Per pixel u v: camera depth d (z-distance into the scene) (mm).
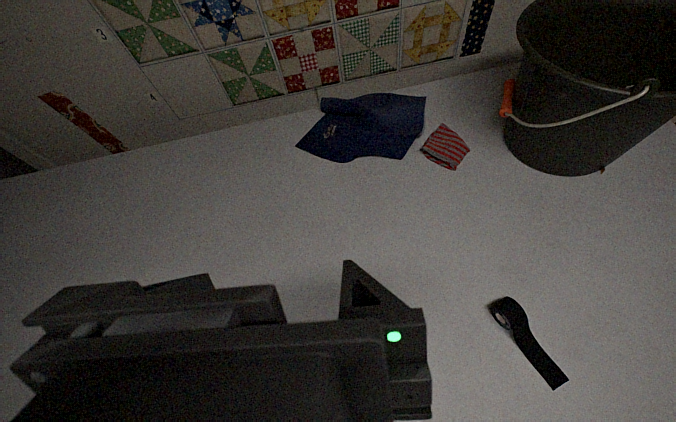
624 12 536
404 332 104
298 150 738
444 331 481
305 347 73
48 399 73
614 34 562
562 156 550
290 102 936
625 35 554
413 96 782
